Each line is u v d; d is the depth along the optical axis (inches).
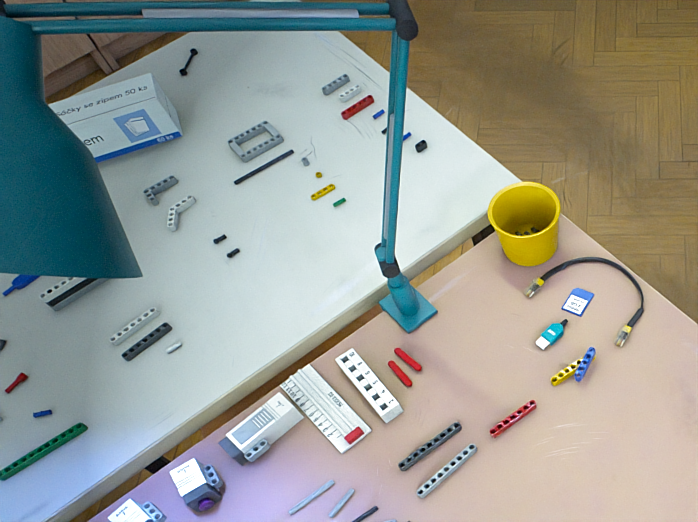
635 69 78.60
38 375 29.61
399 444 27.81
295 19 18.73
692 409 28.17
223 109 36.32
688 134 74.08
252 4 18.66
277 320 30.54
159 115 34.21
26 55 16.49
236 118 36.01
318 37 38.61
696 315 64.15
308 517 26.58
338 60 37.76
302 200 33.50
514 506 26.56
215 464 27.63
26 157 15.96
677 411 28.14
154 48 82.06
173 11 17.79
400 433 28.02
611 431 27.83
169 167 34.63
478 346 29.72
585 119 75.41
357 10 19.70
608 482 26.89
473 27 82.35
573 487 26.83
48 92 78.80
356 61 37.69
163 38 82.80
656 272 66.38
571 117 75.59
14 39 16.18
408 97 36.40
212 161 34.74
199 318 30.68
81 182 17.06
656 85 77.41
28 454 27.70
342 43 38.35
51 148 16.44
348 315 30.98
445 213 32.96
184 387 29.19
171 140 35.44
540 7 83.63
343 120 35.78
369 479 27.19
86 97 33.72
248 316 30.66
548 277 31.02
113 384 29.33
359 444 27.85
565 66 79.09
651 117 75.30
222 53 38.22
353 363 28.71
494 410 28.37
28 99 16.59
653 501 26.51
